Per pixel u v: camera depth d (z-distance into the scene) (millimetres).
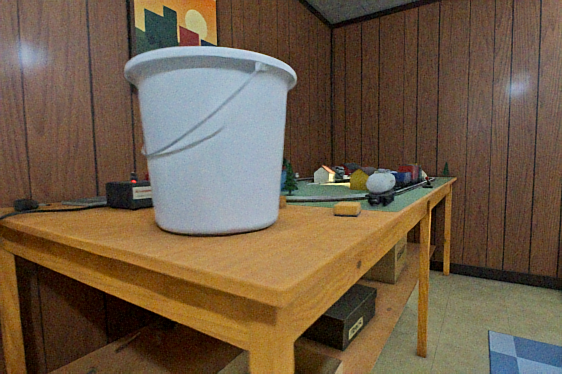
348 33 2703
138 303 478
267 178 513
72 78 1038
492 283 2185
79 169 1067
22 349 873
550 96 2004
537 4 2000
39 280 977
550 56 1988
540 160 2058
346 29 2710
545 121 2028
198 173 460
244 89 458
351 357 1028
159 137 470
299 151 2367
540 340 1475
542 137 2043
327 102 2765
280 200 778
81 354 1090
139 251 404
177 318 427
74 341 1069
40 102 964
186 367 986
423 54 2394
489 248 2256
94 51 1095
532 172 2087
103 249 441
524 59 2062
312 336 1130
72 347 1064
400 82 2502
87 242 466
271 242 443
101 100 1122
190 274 339
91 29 1083
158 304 449
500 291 2047
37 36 950
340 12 2555
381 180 746
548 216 2058
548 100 2011
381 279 1674
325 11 2535
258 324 331
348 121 2767
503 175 2176
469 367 1292
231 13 1684
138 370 973
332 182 1641
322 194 1128
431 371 1272
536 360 1316
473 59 2219
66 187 1035
